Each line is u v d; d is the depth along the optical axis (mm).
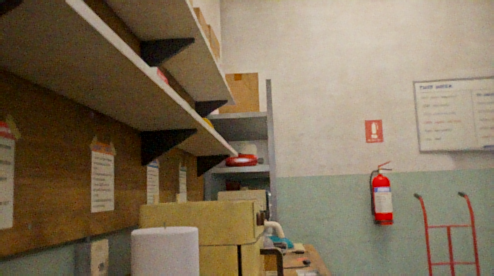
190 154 2015
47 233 739
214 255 972
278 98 3562
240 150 2931
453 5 3547
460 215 3327
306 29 3620
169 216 1000
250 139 3449
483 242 3288
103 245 914
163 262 427
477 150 3317
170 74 1694
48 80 707
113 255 1069
